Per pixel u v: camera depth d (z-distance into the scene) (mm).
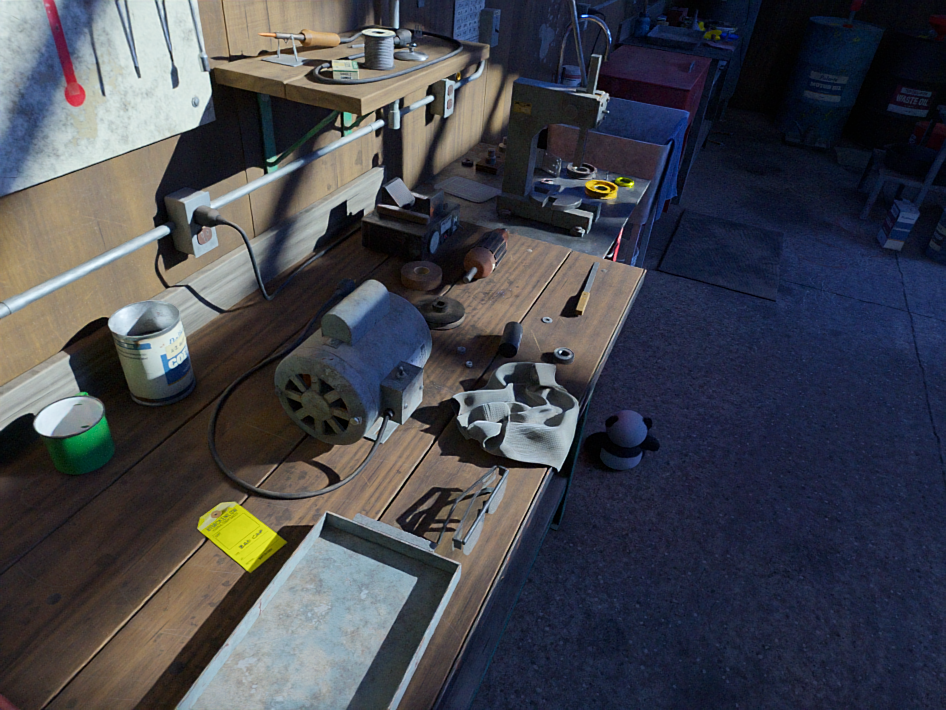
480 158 2197
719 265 3544
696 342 2935
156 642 742
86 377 1026
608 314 1380
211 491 922
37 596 776
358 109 1022
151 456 967
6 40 775
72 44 850
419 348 1044
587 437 2379
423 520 908
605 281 1494
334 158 1519
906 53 5066
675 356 2835
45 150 859
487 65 2186
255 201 1309
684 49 3782
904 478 2325
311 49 1247
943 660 1767
